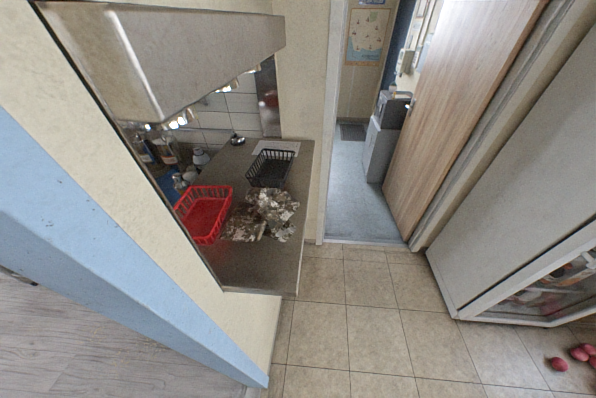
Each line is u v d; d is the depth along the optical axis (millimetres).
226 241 623
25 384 1178
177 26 236
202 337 433
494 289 1116
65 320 1427
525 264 971
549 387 1197
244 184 837
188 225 665
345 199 2422
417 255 1858
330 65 938
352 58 3520
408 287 1635
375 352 1313
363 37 3316
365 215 2229
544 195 897
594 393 1180
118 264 238
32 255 196
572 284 1208
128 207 252
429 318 1466
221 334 525
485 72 1071
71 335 1361
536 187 932
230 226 665
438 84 1461
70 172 191
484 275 1187
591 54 767
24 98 159
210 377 1211
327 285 1638
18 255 198
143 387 1175
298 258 582
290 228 663
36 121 167
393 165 2218
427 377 1224
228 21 355
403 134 1993
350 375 1226
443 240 1589
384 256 1846
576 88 807
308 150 1059
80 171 199
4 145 147
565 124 836
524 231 974
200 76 285
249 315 771
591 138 752
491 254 1149
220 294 518
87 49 182
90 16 166
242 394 1159
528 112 1017
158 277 300
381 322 1443
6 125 147
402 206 1994
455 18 1298
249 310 767
